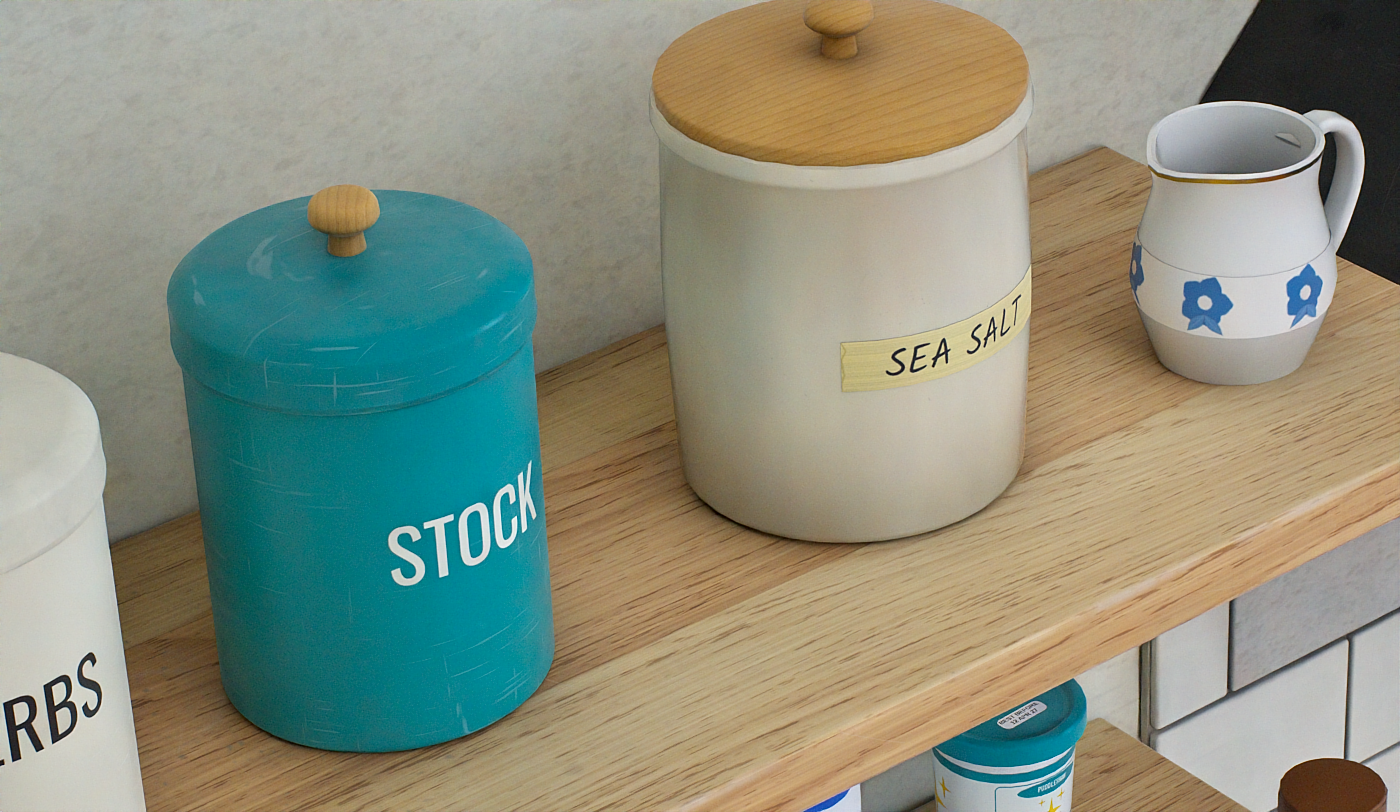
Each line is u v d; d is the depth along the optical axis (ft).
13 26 4.032
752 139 4.049
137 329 4.273
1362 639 5.819
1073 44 5.014
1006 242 4.174
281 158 4.306
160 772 3.955
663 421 4.523
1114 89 5.093
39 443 3.587
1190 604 4.239
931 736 4.055
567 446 4.483
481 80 4.439
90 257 4.199
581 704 4.028
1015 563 4.226
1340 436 4.428
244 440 3.815
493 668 3.966
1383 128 4.996
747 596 4.192
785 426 4.196
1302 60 5.117
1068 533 4.274
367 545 3.838
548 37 4.475
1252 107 4.555
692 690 4.041
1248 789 5.783
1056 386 4.554
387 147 4.392
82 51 4.095
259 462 3.818
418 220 3.927
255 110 4.260
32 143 4.100
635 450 4.469
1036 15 4.952
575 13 4.487
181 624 4.192
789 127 4.058
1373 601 5.801
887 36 4.214
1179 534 4.262
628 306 4.708
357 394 3.747
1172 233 4.469
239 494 3.857
